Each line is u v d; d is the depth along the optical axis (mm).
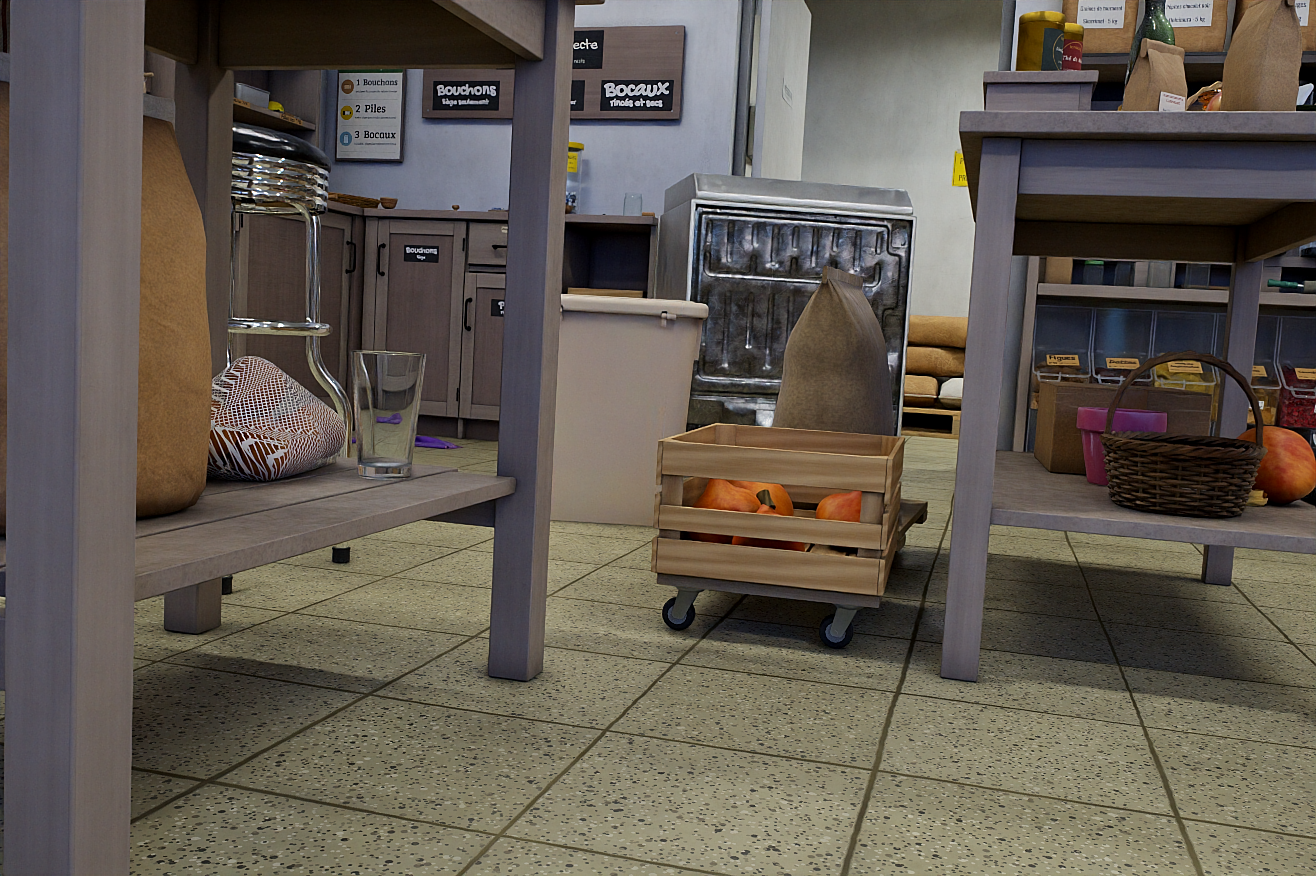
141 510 1026
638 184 4755
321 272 4452
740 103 4704
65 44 707
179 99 1575
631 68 4686
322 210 2121
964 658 1611
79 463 728
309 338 2099
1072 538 2954
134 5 742
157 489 1034
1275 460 1804
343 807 1083
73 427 724
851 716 1433
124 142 743
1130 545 2894
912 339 6438
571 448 2759
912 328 6427
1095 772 1286
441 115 4924
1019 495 1758
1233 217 2251
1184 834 1130
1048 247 2491
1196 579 2484
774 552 1705
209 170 1576
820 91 6988
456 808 1095
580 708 1405
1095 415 1944
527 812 1095
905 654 1739
